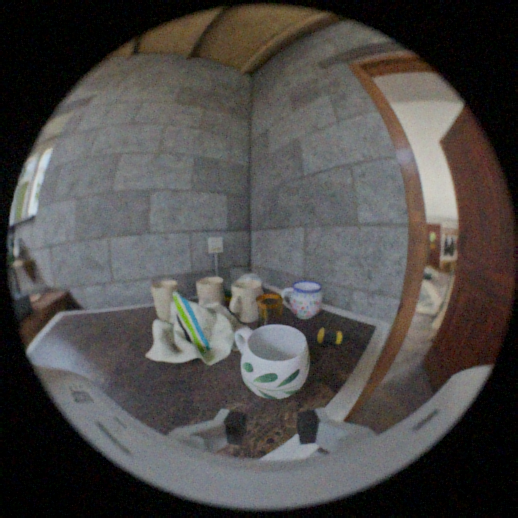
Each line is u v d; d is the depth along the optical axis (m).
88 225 0.341
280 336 0.205
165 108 0.432
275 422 0.101
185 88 0.439
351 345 0.236
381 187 0.325
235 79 0.621
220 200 0.784
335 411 0.103
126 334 0.226
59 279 0.212
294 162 0.586
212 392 0.147
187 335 0.255
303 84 0.398
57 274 0.202
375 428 0.239
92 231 0.362
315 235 0.559
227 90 0.626
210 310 0.321
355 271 0.438
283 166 0.643
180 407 0.105
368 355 0.194
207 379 0.172
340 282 0.487
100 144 0.262
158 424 0.063
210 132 0.662
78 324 0.158
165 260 0.633
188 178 0.650
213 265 0.801
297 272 0.651
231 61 0.464
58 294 0.183
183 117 0.527
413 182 0.247
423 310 1.273
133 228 0.512
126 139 0.364
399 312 0.323
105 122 0.214
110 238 0.437
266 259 0.822
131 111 0.299
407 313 0.298
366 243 0.399
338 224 0.476
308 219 0.576
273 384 0.121
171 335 0.244
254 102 0.747
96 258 0.390
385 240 0.346
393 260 0.329
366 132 0.299
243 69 0.562
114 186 0.404
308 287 0.419
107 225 0.417
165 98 0.397
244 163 0.844
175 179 0.607
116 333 0.214
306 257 0.606
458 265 0.393
